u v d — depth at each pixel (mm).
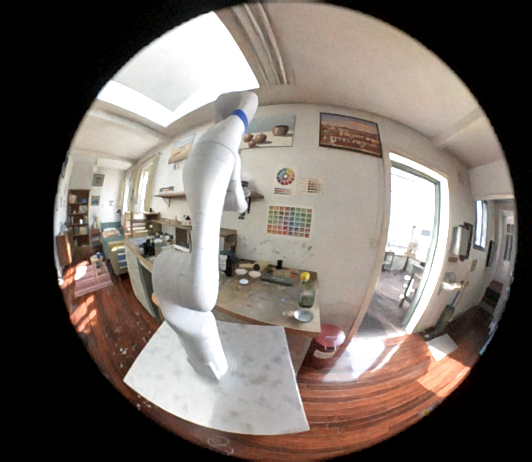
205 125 1256
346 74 491
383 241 983
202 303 142
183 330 136
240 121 201
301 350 455
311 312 537
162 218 1468
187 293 130
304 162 1081
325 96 848
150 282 845
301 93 862
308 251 1139
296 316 515
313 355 826
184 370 140
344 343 1098
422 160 788
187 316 162
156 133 1086
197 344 144
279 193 1142
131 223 983
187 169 154
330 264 1111
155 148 1551
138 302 900
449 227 761
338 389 509
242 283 734
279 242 1181
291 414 90
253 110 235
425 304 892
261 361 255
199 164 156
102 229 1428
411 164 896
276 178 1136
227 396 116
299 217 1127
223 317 516
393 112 706
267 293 702
